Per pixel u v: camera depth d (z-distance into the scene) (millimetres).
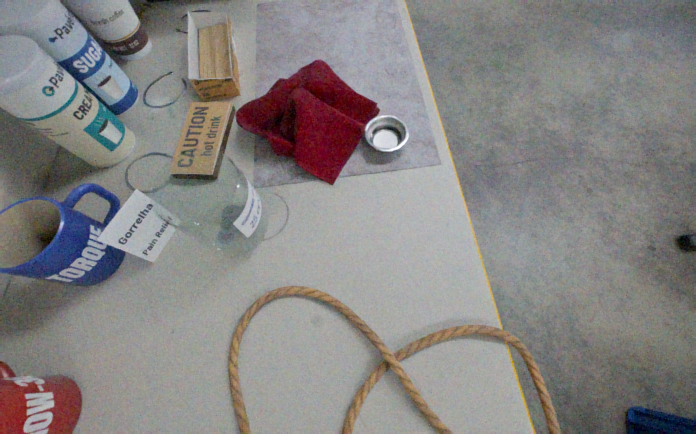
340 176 427
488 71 1656
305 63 523
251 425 317
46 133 396
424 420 307
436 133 445
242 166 449
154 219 375
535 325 1139
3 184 410
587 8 1778
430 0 1928
